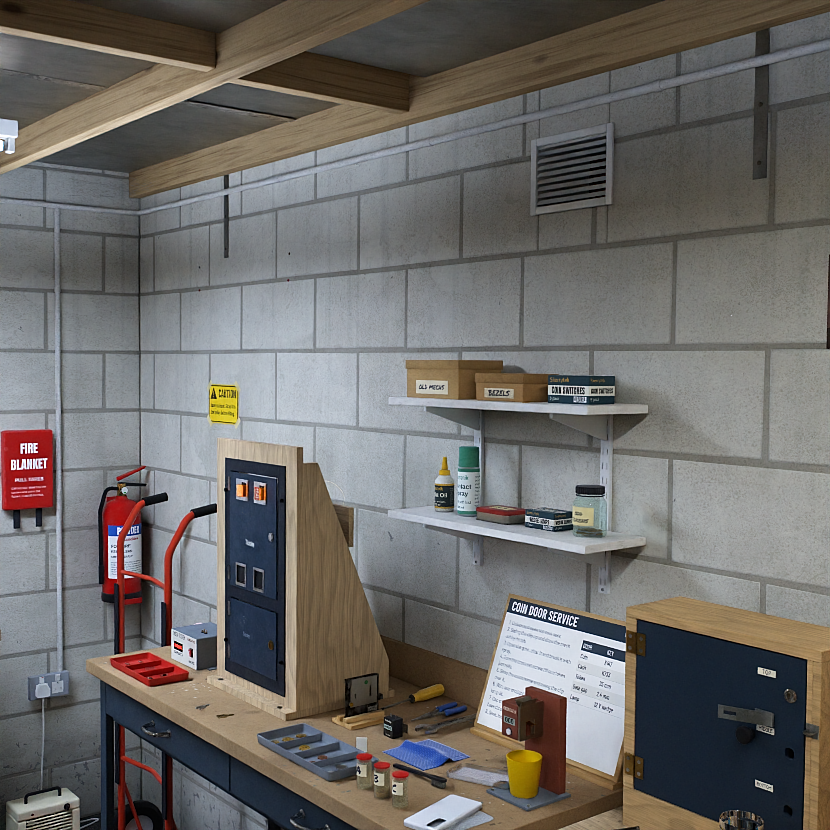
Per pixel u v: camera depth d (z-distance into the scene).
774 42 2.057
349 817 2.125
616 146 2.365
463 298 2.771
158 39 2.361
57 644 4.121
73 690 4.181
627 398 2.356
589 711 2.328
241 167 3.570
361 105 2.787
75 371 4.133
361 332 3.122
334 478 3.245
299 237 3.366
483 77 2.627
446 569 2.849
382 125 2.947
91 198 4.144
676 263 2.249
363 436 3.124
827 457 1.990
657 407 2.294
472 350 2.751
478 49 2.544
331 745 2.422
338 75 2.713
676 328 2.250
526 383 2.389
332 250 3.228
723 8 2.091
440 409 2.638
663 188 2.267
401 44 2.510
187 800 4.054
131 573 3.709
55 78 2.818
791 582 2.056
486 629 2.731
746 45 2.105
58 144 3.218
